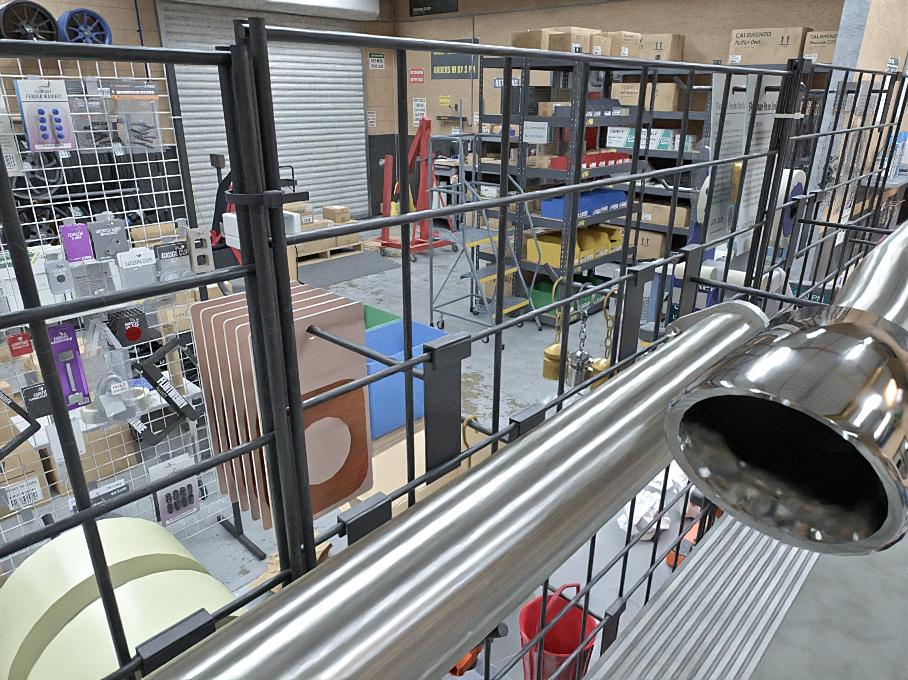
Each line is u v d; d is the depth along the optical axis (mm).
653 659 619
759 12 5922
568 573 1300
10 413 2761
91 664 280
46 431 1976
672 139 6490
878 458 229
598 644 1133
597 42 4726
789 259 793
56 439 1987
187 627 266
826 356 267
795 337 287
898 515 243
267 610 219
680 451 311
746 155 600
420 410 3335
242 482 492
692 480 320
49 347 202
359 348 402
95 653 284
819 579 742
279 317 257
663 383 382
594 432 329
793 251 796
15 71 6090
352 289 6187
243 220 240
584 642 623
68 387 1993
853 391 246
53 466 2934
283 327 256
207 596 323
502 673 502
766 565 756
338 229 269
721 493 318
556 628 786
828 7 5547
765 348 282
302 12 7795
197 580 336
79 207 6420
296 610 217
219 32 7350
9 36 5987
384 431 3170
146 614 300
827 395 239
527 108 4765
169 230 3390
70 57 183
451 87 8729
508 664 509
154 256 2058
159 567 354
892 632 674
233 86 224
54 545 349
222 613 277
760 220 691
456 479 296
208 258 2163
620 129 6798
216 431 501
